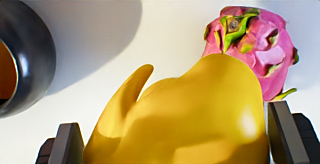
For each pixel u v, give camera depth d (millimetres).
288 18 437
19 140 506
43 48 432
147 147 164
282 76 388
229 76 164
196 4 441
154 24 451
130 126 168
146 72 185
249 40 349
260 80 375
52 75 454
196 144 162
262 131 169
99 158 177
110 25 455
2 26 405
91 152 180
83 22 457
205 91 162
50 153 183
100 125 178
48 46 439
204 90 162
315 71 452
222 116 161
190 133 161
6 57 464
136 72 182
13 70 467
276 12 437
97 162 178
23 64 411
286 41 375
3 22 407
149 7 446
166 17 448
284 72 387
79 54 468
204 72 166
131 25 453
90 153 180
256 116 166
